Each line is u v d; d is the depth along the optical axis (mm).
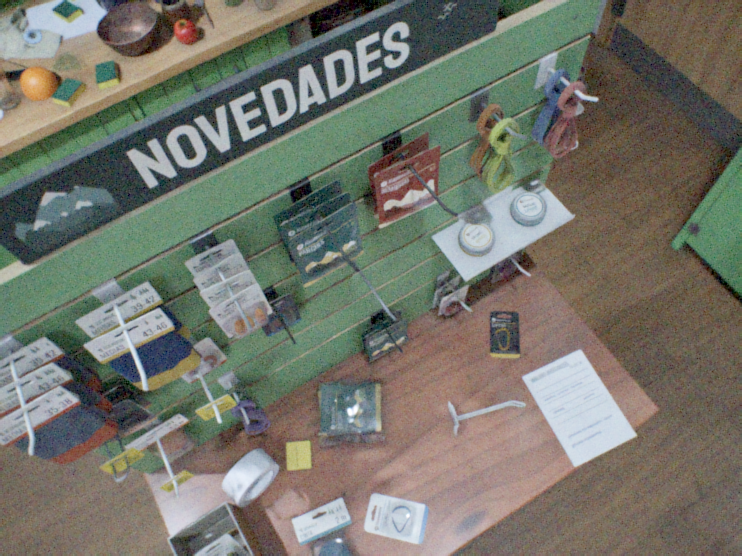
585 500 1907
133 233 667
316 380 1310
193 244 735
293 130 687
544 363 1290
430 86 747
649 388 2062
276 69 604
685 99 2564
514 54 788
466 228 1049
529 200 1067
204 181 664
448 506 1168
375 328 1225
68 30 1815
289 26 2006
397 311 1226
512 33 751
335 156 754
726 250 2062
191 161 639
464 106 819
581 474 1946
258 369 1123
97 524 1981
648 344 2136
